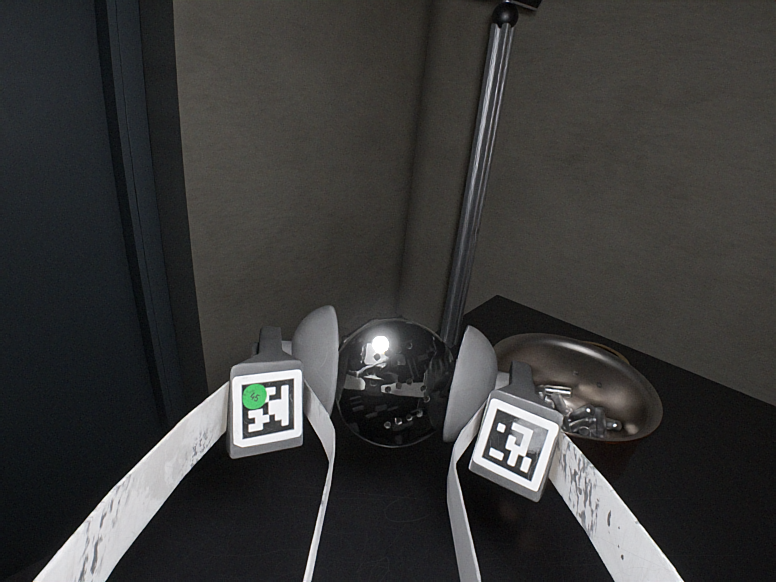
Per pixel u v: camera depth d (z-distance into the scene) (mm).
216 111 603
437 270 1022
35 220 635
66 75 597
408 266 1084
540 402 103
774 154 538
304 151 747
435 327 1074
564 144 742
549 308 846
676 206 645
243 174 674
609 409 442
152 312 772
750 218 578
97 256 728
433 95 902
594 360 451
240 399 99
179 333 806
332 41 705
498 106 449
